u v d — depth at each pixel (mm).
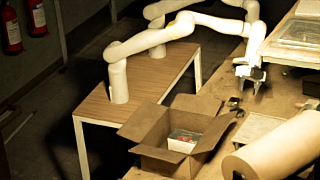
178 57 3540
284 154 1867
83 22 5852
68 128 4689
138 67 3507
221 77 3299
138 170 2694
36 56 5330
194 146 2546
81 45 5882
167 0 3282
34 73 5342
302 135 1918
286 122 1989
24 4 5087
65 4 5572
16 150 4534
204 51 5469
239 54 3498
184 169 2547
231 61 3440
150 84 3312
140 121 2755
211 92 3179
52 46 5500
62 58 5654
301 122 1961
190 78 5079
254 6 3170
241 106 3019
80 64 5626
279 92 3079
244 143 2640
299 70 3238
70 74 5480
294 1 6119
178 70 3402
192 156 2529
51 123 4793
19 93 5212
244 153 1865
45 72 5471
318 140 1925
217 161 2665
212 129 2600
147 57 3601
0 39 4912
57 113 4913
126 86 3157
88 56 5748
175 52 3602
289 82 3148
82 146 3251
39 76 5407
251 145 1900
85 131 4615
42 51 5389
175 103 2853
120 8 6375
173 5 3250
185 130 2840
